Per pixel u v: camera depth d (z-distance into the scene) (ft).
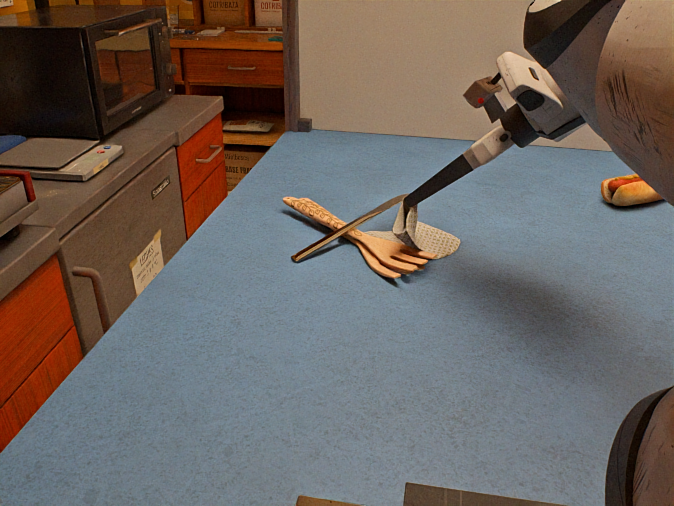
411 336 2.236
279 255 2.784
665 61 0.603
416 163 3.929
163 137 4.519
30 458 1.680
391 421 1.842
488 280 2.607
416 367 2.076
